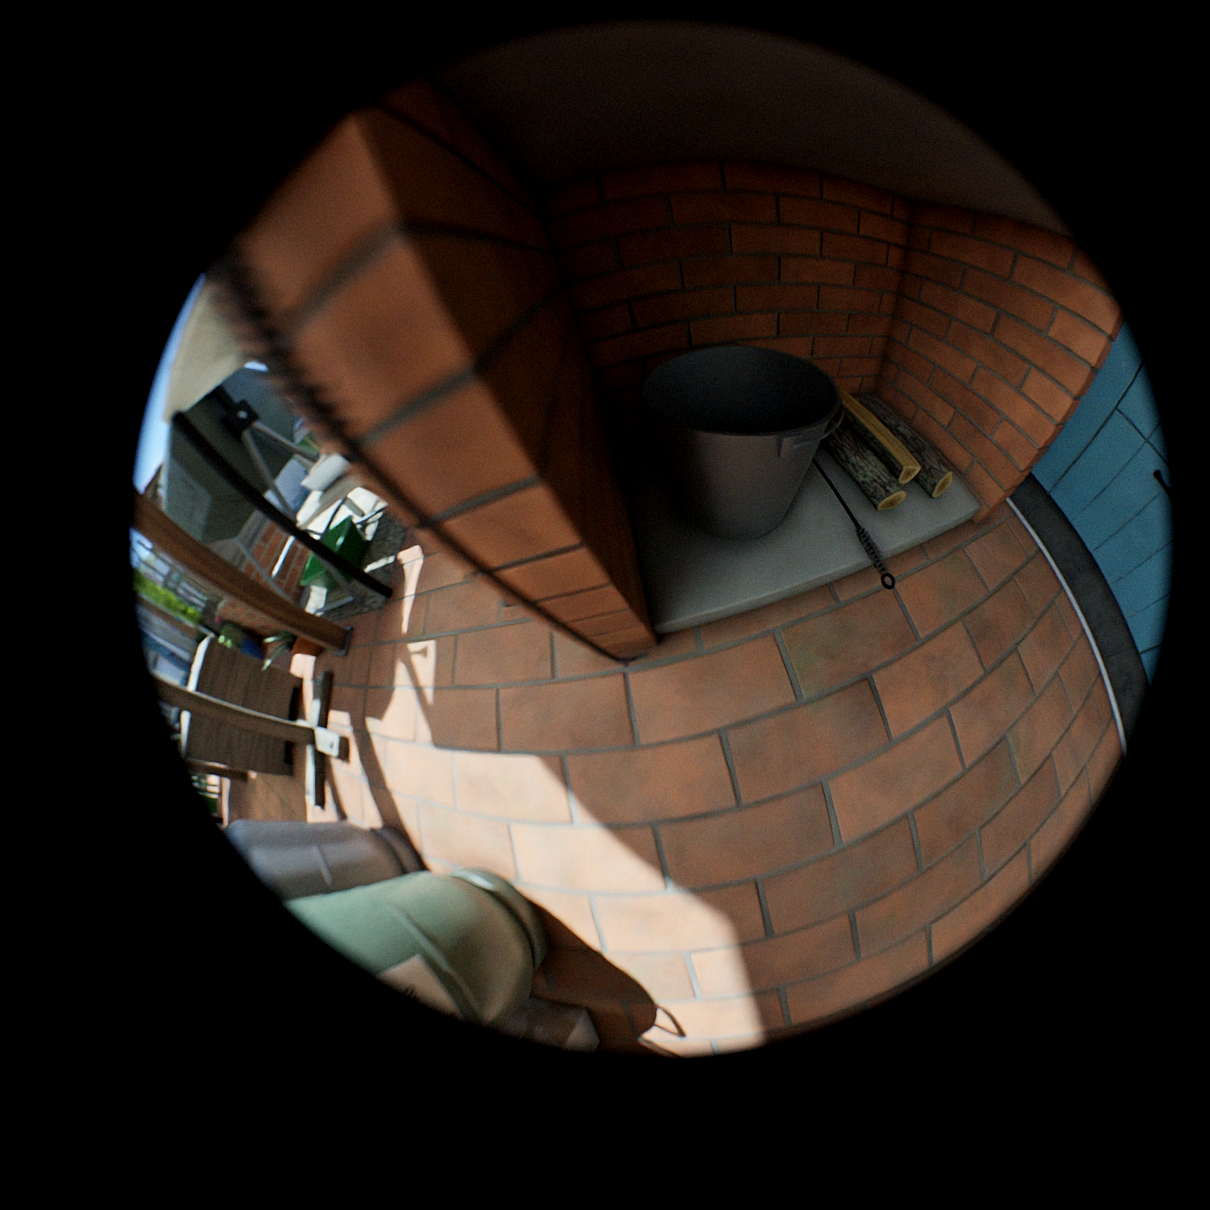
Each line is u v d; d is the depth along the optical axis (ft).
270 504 0.972
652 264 1.304
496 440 0.394
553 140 0.354
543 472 0.518
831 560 1.454
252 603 0.927
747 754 1.144
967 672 0.978
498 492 0.498
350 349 0.197
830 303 1.543
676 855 0.874
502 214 0.388
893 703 1.074
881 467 1.456
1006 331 0.658
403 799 1.060
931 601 1.308
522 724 1.407
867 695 1.146
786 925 0.483
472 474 0.431
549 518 0.564
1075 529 0.718
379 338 0.208
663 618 1.472
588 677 1.547
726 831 0.917
